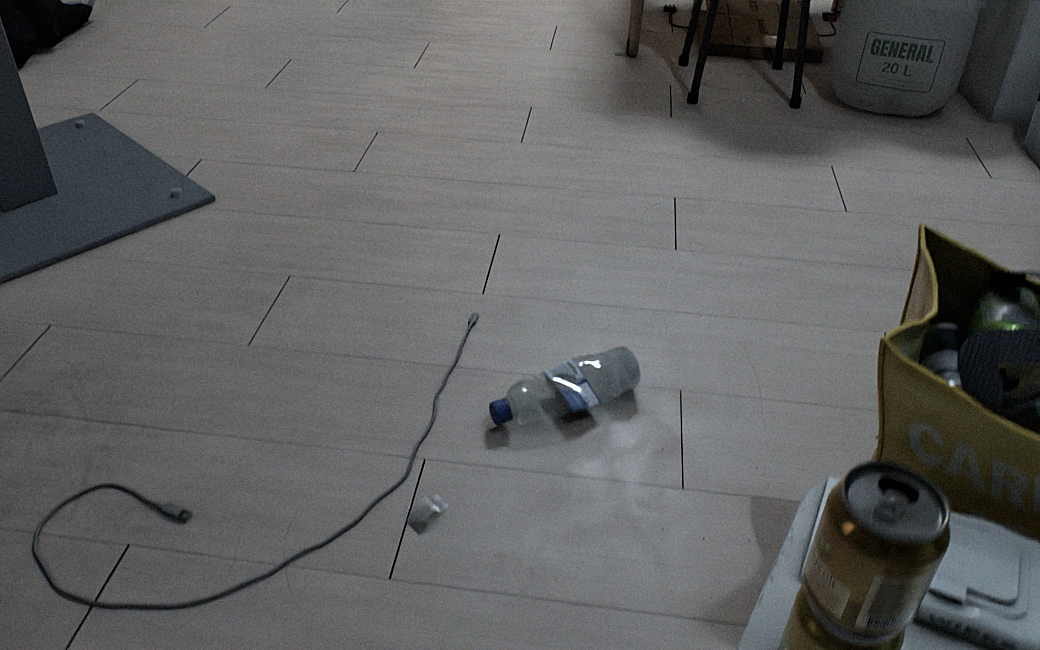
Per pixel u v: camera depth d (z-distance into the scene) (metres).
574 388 1.187
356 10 2.518
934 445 0.724
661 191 1.691
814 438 1.161
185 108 1.967
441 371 1.259
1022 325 0.719
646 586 0.973
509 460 1.122
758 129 1.918
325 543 1.011
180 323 1.341
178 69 2.149
